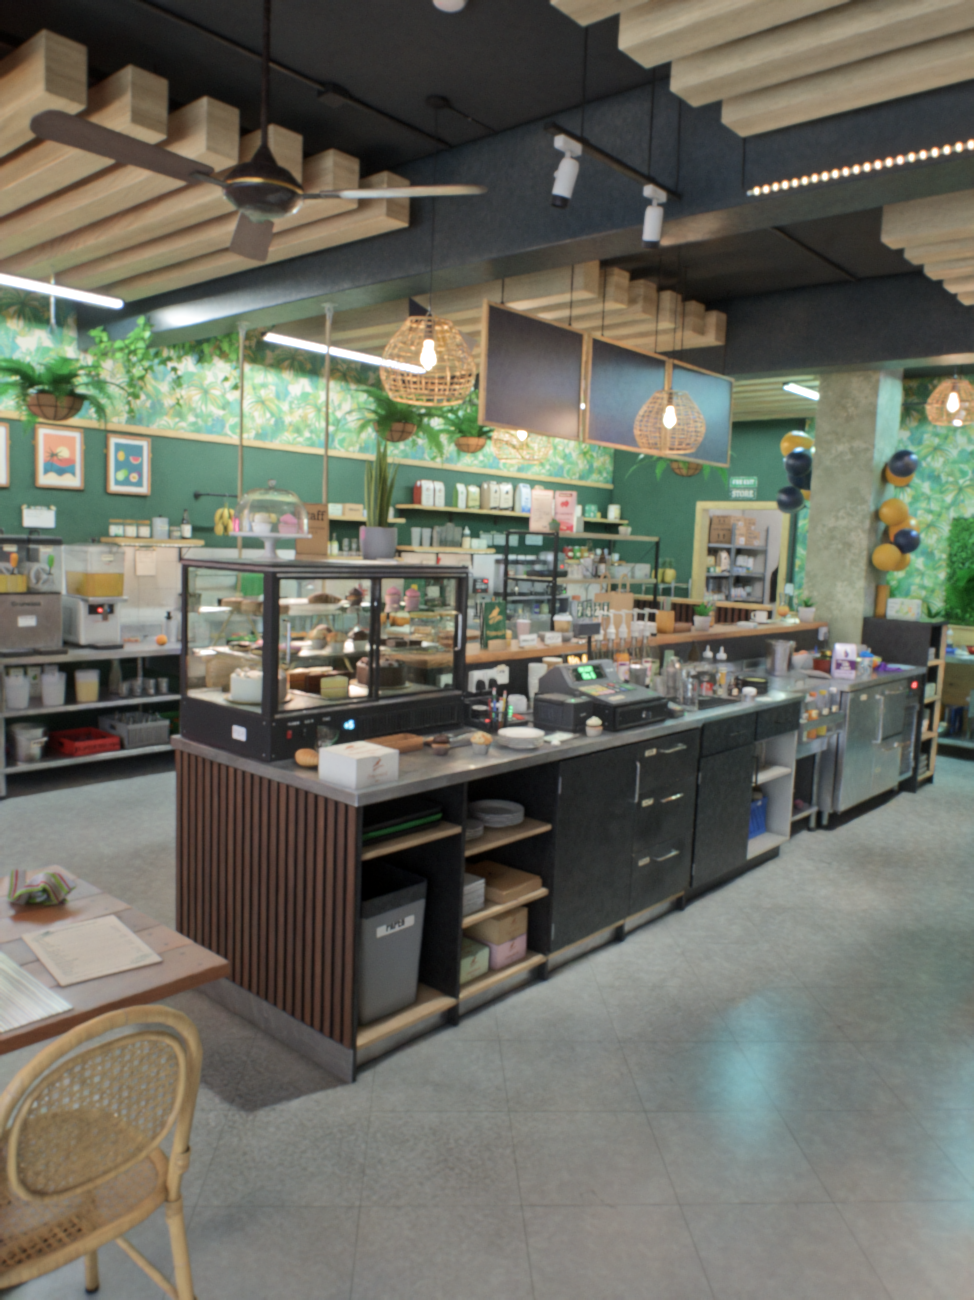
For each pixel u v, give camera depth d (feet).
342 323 20.814
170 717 23.560
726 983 12.001
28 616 19.058
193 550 23.567
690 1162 8.444
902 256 17.339
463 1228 7.516
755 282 19.466
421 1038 10.388
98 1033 4.906
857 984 12.102
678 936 13.409
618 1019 10.980
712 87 9.046
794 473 23.258
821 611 23.181
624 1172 8.275
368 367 27.101
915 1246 7.486
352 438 26.934
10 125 10.519
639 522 35.862
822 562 23.097
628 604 16.811
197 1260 7.058
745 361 20.587
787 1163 8.475
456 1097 9.306
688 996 11.612
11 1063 9.545
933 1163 8.539
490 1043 10.342
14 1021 5.603
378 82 11.506
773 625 21.332
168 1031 10.304
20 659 18.514
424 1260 7.160
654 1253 7.323
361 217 13.481
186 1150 5.669
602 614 16.173
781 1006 11.441
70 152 11.289
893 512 22.100
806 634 22.155
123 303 18.480
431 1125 8.840
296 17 10.101
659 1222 7.668
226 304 17.094
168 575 23.131
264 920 10.256
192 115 11.204
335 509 26.040
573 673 13.285
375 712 11.254
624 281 17.504
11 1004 5.800
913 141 9.334
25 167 12.097
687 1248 7.388
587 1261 7.215
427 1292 6.851
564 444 34.144
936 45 8.420
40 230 14.291
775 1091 9.617
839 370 19.826
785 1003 11.521
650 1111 9.196
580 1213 7.740
